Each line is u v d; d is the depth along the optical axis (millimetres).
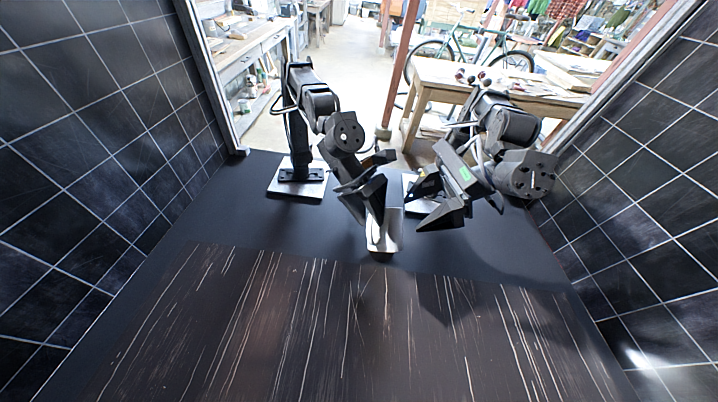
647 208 570
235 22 2217
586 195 722
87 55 443
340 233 769
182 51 666
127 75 522
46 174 408
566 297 693
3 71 343
